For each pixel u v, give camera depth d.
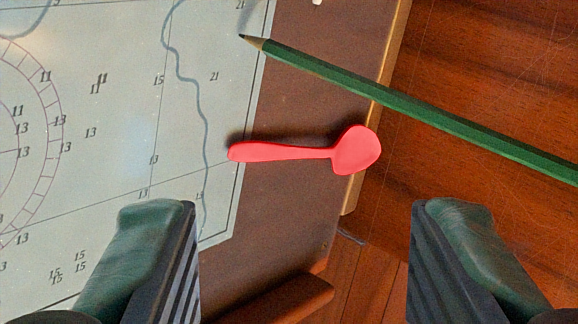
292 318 0.472
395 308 1.499
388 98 0.307
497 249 0.113
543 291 0.475
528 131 0.458
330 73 0.322
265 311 0.466
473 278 0.103
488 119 0.473
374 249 1.491
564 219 0.456
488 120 0.473
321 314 1.603
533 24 0.443
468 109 0.480
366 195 0.543
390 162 0.524
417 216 0.130
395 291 1.489
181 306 0.115
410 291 0.133
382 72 0.494
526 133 0.459
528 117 0.457
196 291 0.132
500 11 0.453
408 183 0.519
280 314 0.466
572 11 0.427
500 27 0.455
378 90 0.309
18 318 0.092
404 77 0.503
